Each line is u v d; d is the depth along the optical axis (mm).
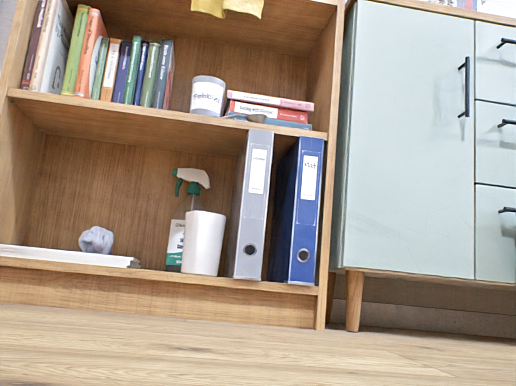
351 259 988
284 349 628
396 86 1083
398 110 1072
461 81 1113
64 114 1052
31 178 1170
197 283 950
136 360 447
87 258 998
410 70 1097
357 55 1083
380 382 454
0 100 959
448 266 1018
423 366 593
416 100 1084
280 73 1371
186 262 992
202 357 500
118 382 351
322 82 1182
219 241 1013
